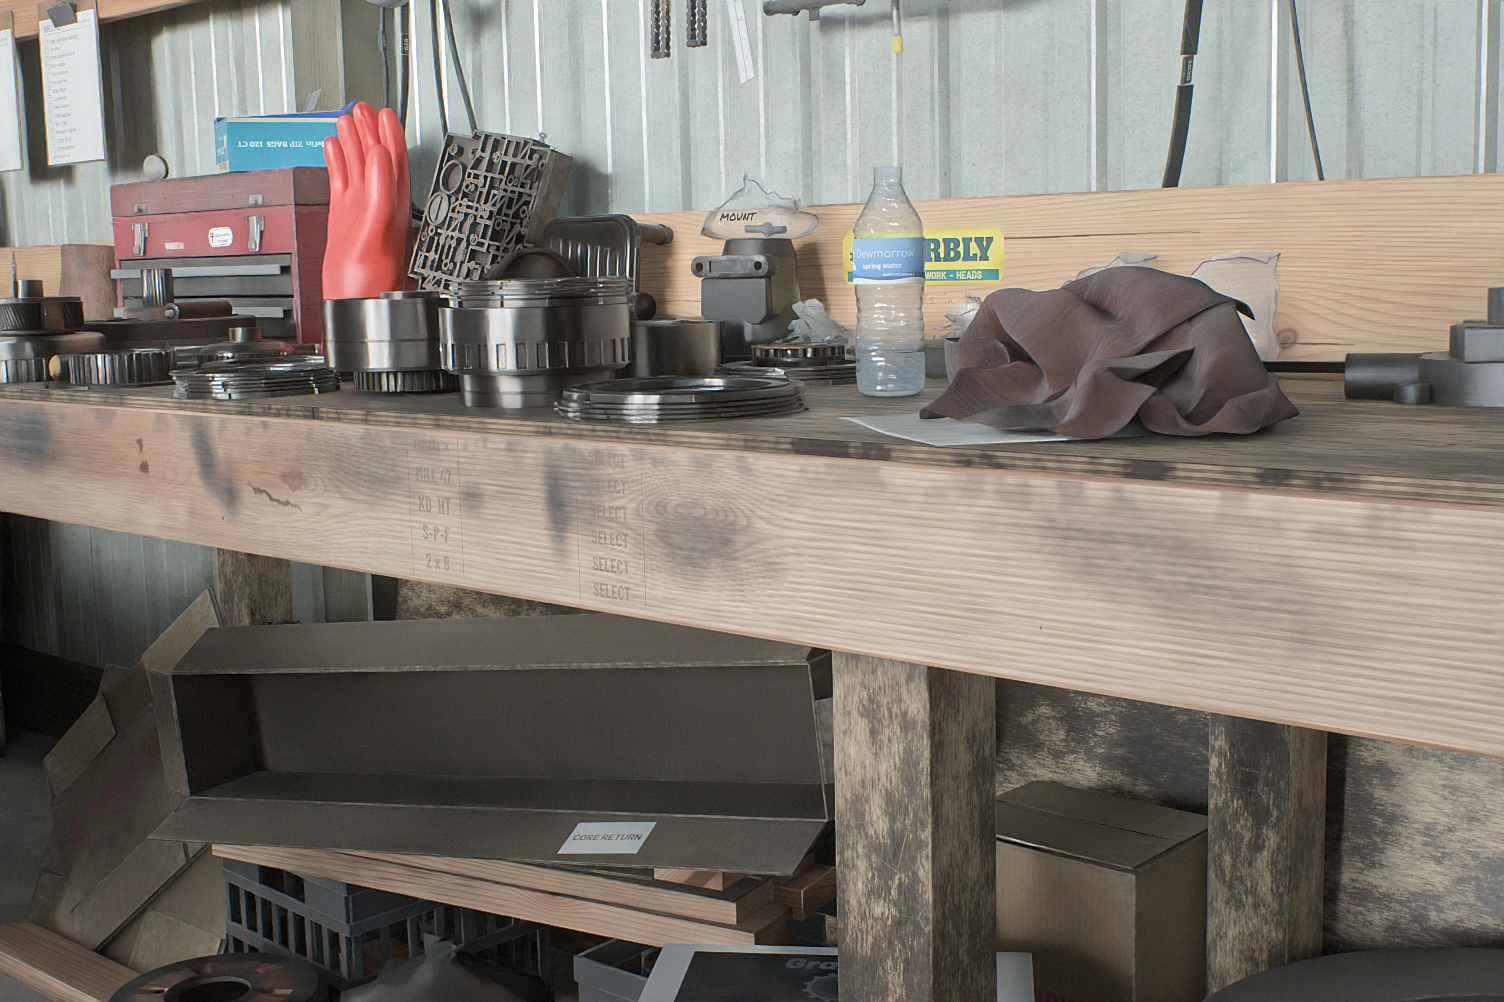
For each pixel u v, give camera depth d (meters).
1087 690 1.118
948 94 2.237
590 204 2.677
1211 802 1.787
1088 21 2.074
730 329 2.104
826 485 1.240
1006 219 2.020
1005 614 1.151
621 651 1.939
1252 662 1.038
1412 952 1.615
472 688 2.197
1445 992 1.539
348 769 2.321
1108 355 1.269
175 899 2.602
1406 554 0.968
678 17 2.516
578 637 1.993
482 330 1.553
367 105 2.225
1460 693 0.957
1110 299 1.326
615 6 2.586
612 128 2.624
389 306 1.704
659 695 2.057
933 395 1.586
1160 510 1.066
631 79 2.582
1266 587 1.026
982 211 2.040
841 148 2.339
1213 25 1.968
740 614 1.310
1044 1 2.109
